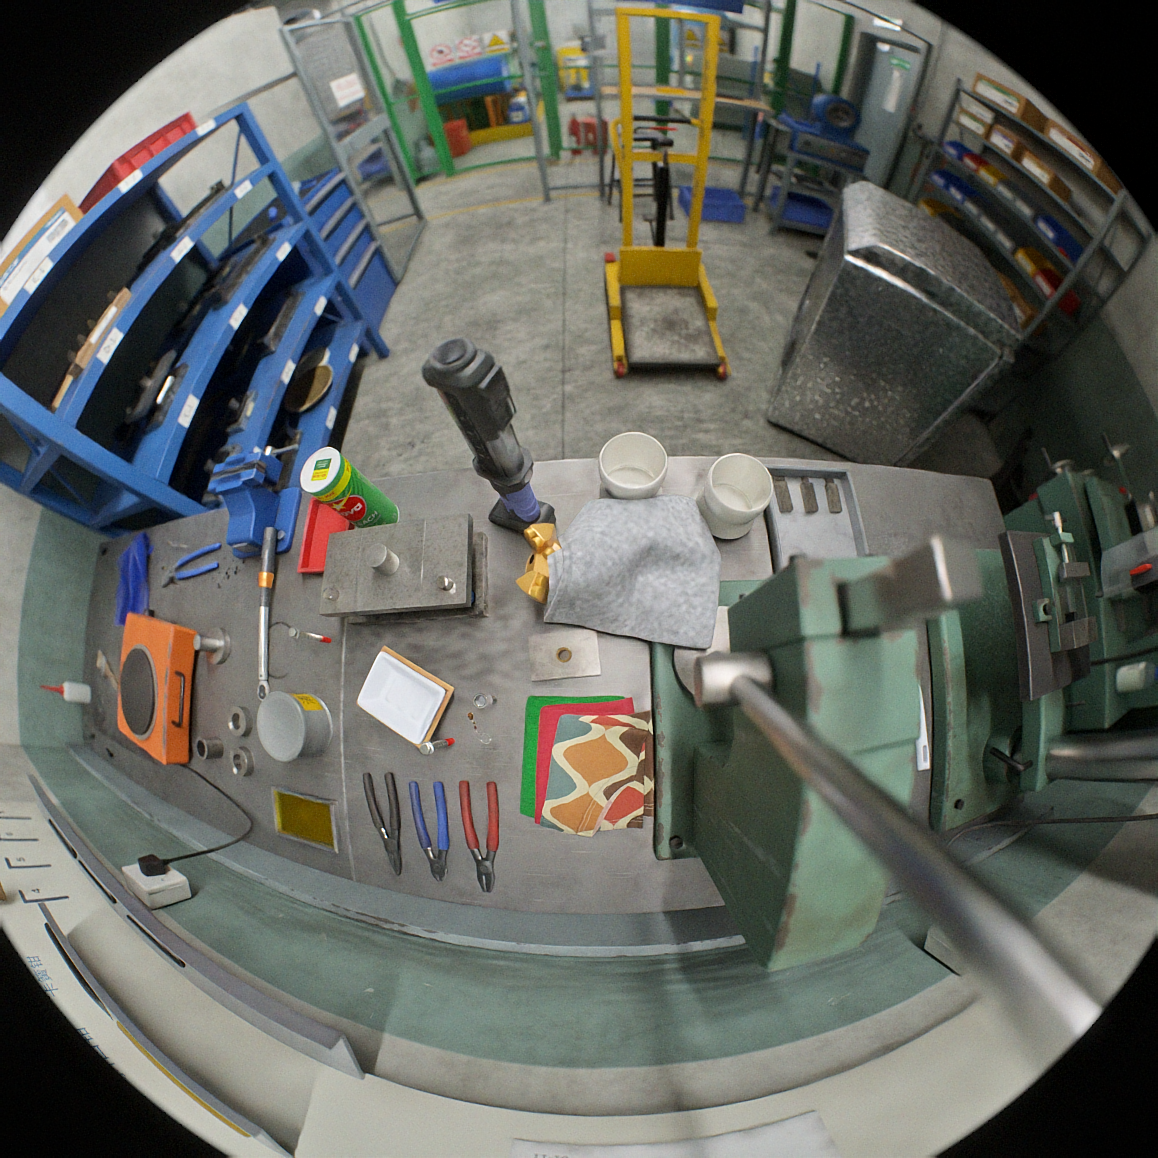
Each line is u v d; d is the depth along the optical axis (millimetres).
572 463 628
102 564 702
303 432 1389
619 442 528
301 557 599
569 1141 86
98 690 601
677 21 1448
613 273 1659
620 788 493
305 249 1138
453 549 506
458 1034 217
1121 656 300
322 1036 123
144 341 758
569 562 447
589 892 475
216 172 645
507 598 583
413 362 1805
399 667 521
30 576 422
